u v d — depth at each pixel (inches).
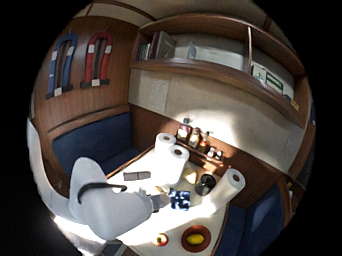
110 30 14.48
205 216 14.10
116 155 37.43
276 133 12.29
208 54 17.01
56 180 16.47
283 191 6.88
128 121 39.48
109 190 3.90
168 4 9.59
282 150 11.20
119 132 36.91
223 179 13.11
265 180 15.63
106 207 2.53
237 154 20.48
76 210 1.98
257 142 16.43
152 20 18.14
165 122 30.59
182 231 11.11
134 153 41.75
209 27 11.22
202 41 16.17
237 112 18.03
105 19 8.97
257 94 11.58
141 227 10.64
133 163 24.52
